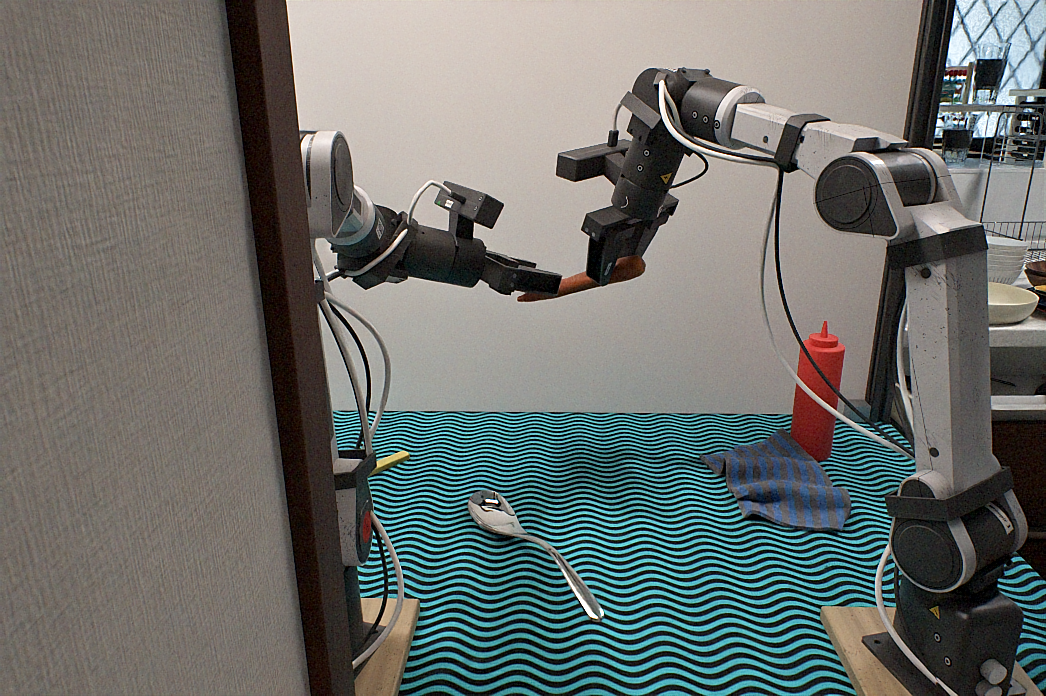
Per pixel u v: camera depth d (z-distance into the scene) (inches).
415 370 46.84
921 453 23.76
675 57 40.51
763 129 26.74
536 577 31.47
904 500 23.62
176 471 5.42
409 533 34.64
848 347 45.29
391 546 25.18
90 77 4.39
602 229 32.09
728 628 28.42
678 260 44.01
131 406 4.82
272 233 6.95
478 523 34.85
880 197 22.55
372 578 31.49
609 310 45.13
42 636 3.93
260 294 7.11
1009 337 63.49
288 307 7.21
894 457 41.31
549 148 42.27
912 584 24.63
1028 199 85.15
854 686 25.42
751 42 40.13
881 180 22.44
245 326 6.74
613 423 45.75
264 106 6.61
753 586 30.79
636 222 35.21
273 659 7.41
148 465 5.03
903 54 40.03
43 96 3.96
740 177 42.37
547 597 30.23
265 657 7.19
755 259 43.82
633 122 31.34
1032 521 69.68
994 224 85.18
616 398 46.92
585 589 29.64
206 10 5.96
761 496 36.31
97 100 4.46
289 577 7.91
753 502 36.27
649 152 31.48
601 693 25.43
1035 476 54.59
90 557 4.36
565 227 43.65
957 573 22.67
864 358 45.47
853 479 39.05
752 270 44.03
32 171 3.87
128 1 4.81
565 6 39.92
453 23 40.39
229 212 6.39
